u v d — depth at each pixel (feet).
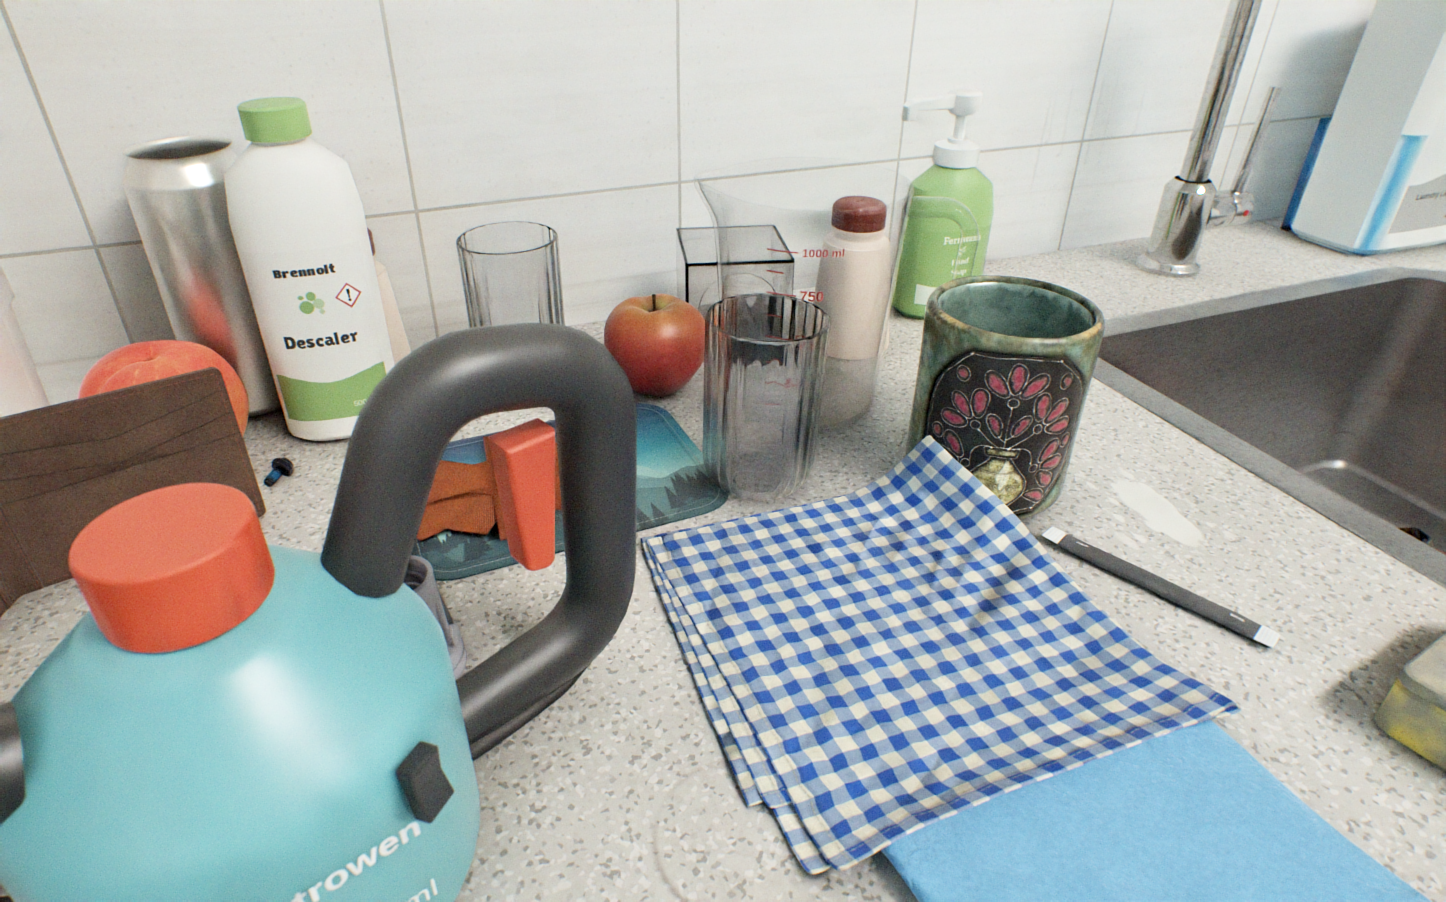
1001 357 1.366
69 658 0.749
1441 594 1.393
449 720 0.887
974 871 0.950
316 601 0.816
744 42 2.117
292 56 1.780
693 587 1.379
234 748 0.718
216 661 0.737
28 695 0.770
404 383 0.835
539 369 0.902
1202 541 1.505
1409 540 1.501
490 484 1.604
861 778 1.076
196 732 0.713
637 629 1.320
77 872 0.682
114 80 1.690
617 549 1.094
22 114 1.663
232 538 0.737
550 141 2.060
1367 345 2.673
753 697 1.188
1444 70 2.440
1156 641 1.300
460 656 1.238
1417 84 2.474
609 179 2.160
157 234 1.618
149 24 1.668
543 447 0.975
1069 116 2.587
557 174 2.105
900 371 2.047
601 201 2.180
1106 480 1.664
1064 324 1.538
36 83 1.649
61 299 1.838
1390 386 2.732
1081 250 2.772
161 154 1.701
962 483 1.484
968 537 1.478
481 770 1.103
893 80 2.315
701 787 1.084
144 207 1.594
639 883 0.977
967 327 1.385
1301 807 1.023
